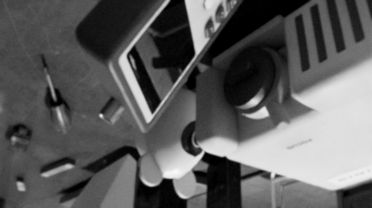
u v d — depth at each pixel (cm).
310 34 31.1
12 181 84.0
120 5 21.5
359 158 40.5
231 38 40.5
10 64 45.2
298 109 34.1
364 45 26.6
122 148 65.2
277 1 35.7
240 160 41.2
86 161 71.0
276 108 34.0
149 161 42.2
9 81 48.5
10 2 36.2
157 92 26.3
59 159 70.8
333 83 29.0
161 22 23.0
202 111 39.6
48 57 44.0
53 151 67.6
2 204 96.9
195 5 25.6
